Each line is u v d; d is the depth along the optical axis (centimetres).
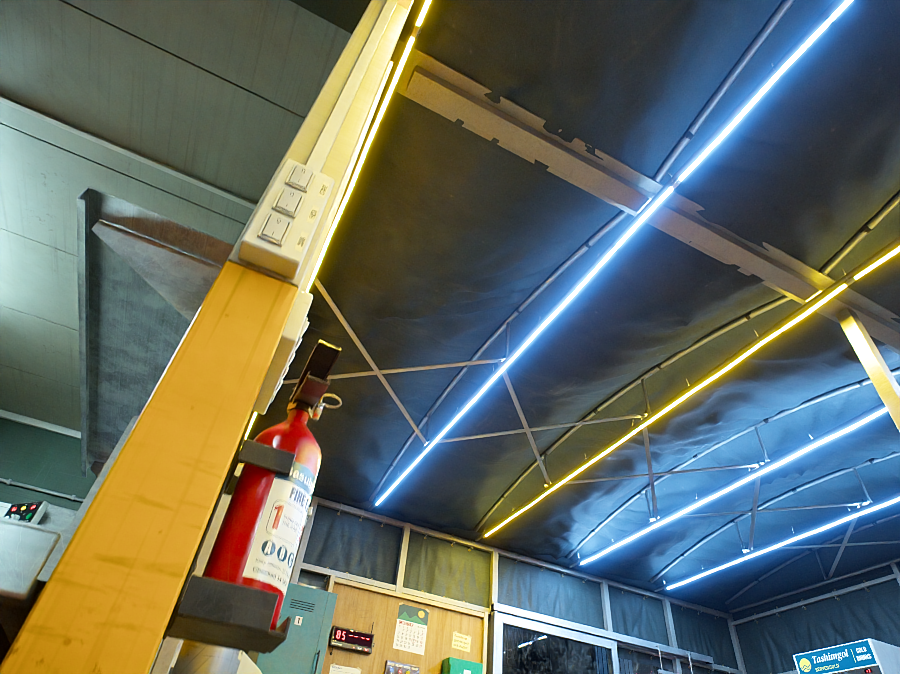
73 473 361.4
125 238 93.5
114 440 148.5
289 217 77.6
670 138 216.8
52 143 214.7
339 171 95.2
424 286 288.6
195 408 59.1
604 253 240.1
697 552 507.6
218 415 59.8
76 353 311.9
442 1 186.8
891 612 434.2
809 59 195.2
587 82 198.9
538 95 202.4
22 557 56.2
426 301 299.3
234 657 110.7
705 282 257.1
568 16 188.5
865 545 468.4
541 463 376.4
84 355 116.5
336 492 442.9
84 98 200.2
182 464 55.1
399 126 221.5
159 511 51.7
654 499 401.4
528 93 202.6
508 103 203.6
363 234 276.2
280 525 57.8
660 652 488.1
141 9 176.7
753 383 322.0
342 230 277.9
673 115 211.0
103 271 102.6
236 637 53.3
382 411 374.0
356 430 390.8
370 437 399.2
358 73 114.8
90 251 99.2
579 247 264.9
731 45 196.5
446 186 234.2
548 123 207.3
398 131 223.7
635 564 503.6
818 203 224.8
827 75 193.8
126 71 191.8
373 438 401.2
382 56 128.6
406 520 458.6
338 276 301.9
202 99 197.2
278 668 313.4
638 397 357.5
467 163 222.7
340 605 389.3
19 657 41.6
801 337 286.0
